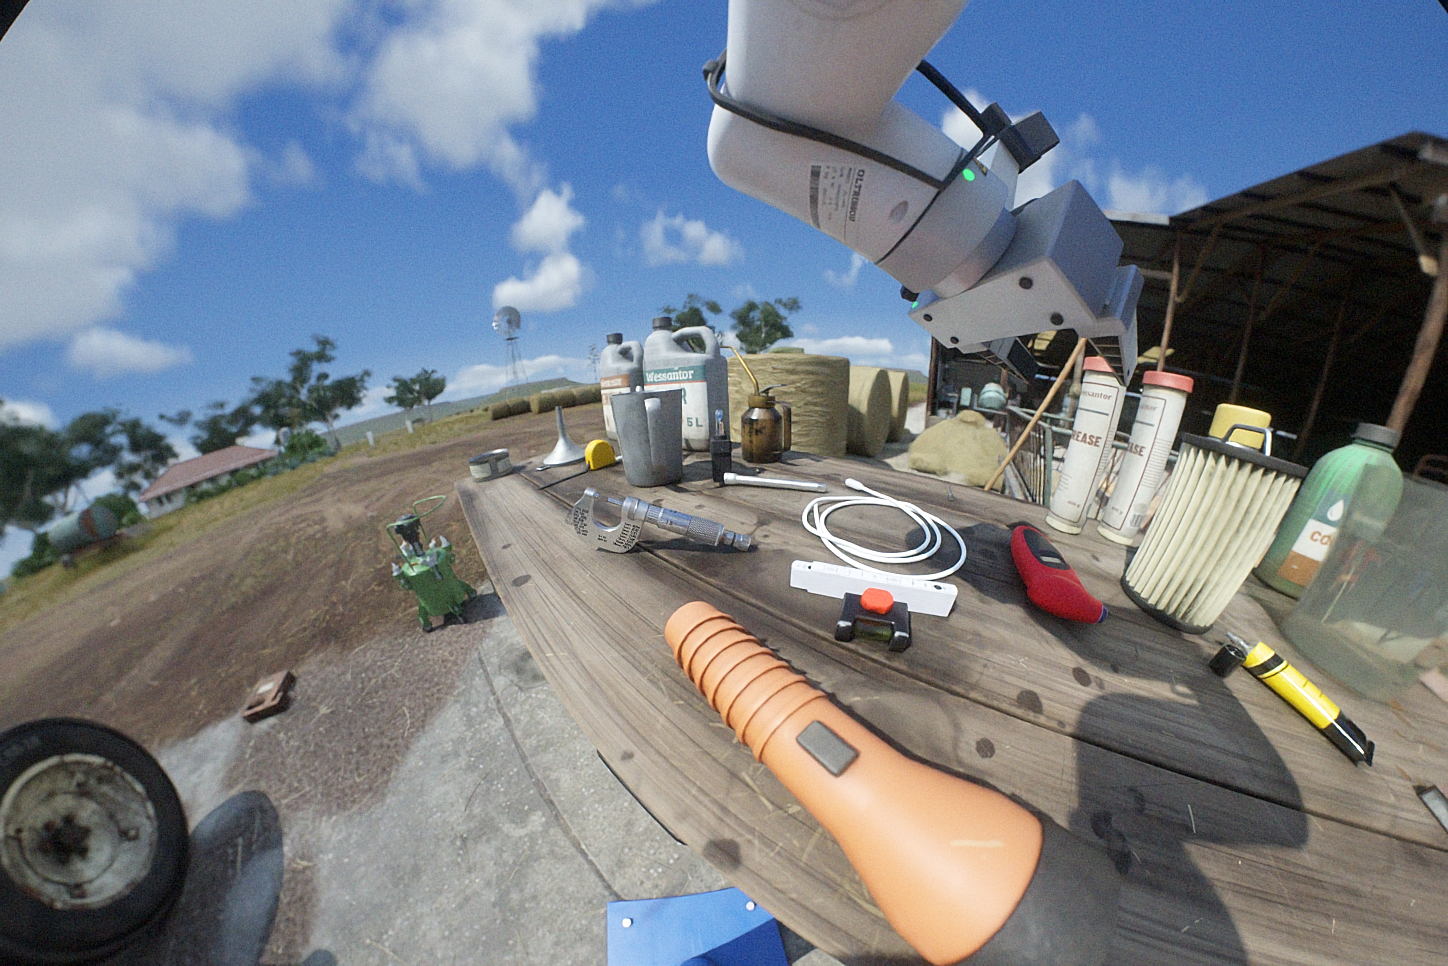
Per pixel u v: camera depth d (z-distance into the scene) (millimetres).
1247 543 80
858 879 72
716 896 434
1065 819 67
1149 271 2554
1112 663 127
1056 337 7848
